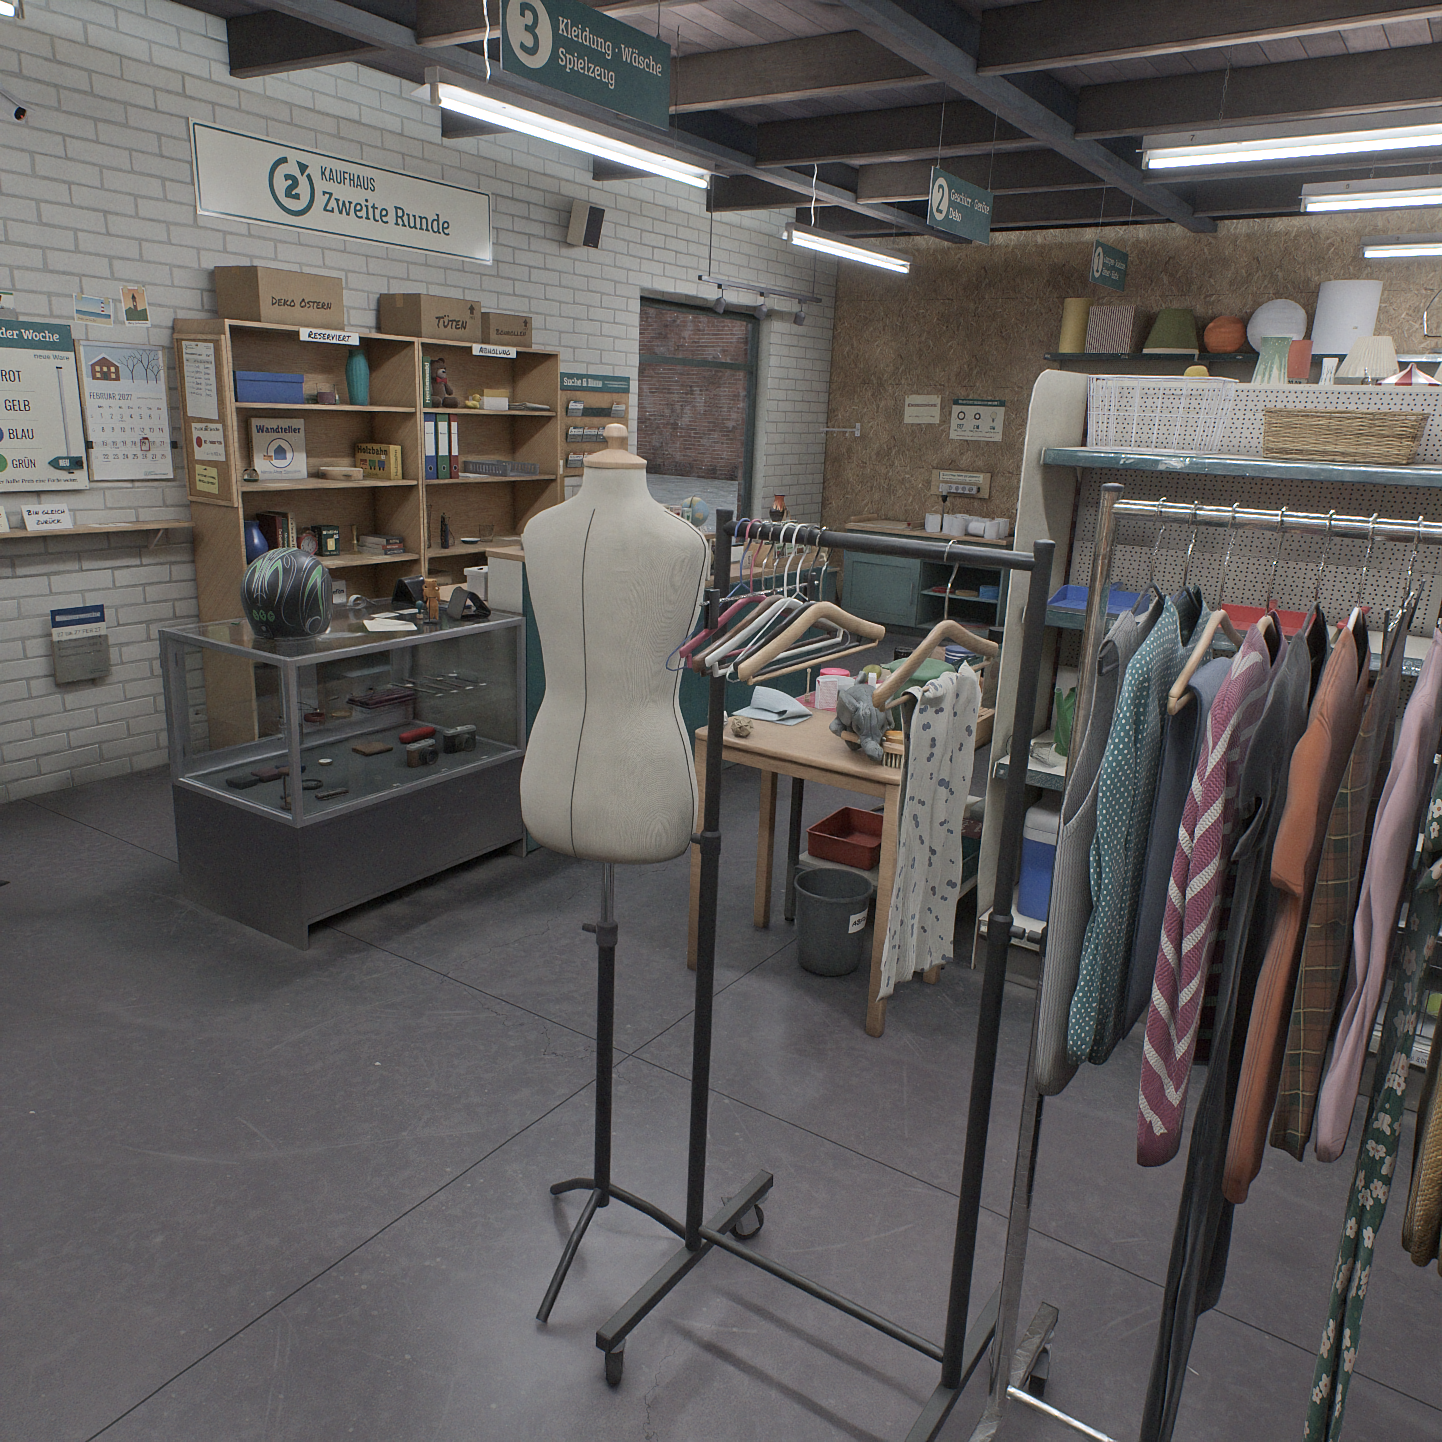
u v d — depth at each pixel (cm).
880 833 404.6
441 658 438.4
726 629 187.4
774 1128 277.3
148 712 505.6
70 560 466.9
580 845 199.3
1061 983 145.8
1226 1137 158.1
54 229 441.1
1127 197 729.8
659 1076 296.2
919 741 165.1
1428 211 704.3
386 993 331.0
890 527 870.4
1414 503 316.1
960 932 385.4
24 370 437.4
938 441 901.6
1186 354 749.7
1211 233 769.7
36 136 430.8
